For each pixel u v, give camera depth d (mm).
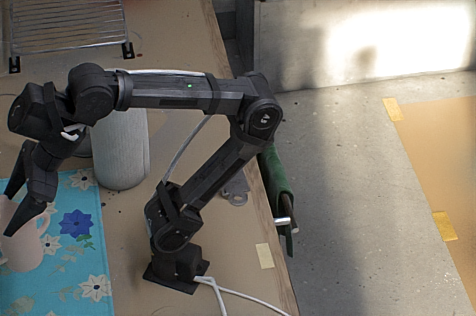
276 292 1753
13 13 2360
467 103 3487
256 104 1529
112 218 1880
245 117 1541
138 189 1936
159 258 1726
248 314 1718
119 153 1855
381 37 3437
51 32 2220
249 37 3427
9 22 2334
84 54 2242
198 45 2264
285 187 2020
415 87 3550
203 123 1639
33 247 1597
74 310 1721
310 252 2993
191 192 1651
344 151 3311
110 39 2282
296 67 3461
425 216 3098
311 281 2913
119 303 1734
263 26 3309
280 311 1716
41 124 1436
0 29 2314
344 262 2965
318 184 3200
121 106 1458
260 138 1573
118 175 1898
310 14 3310
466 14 3433
